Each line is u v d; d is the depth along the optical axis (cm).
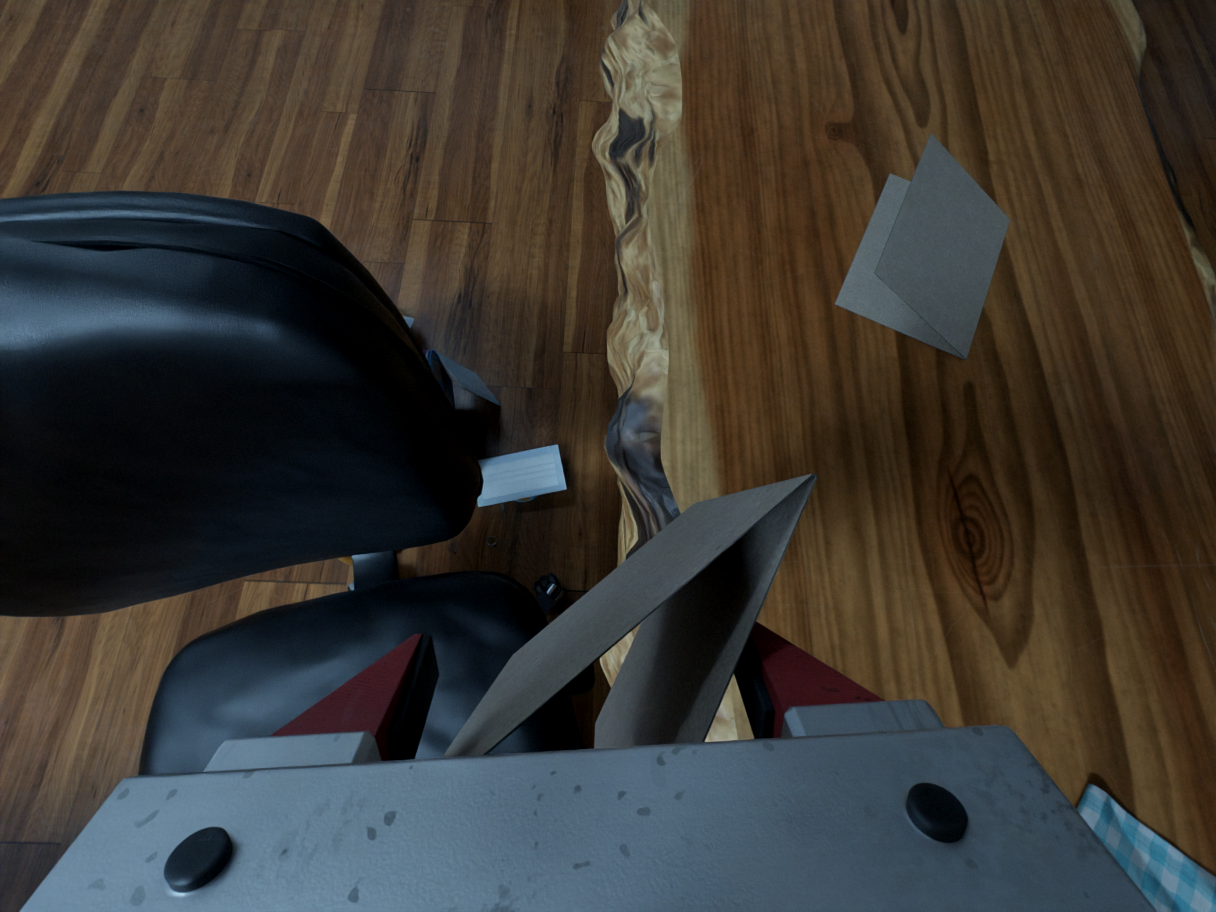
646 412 40.9
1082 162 50.3
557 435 121.3
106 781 97.0
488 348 127.6
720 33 54.1
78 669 102.6
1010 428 41.3
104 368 27.4
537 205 141.6
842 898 5.8
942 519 38.8
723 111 50.7
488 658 63.5
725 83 51.9
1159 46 170.5
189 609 106.7
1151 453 41.0
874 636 36.0
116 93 148.5
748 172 48.4
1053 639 36.4
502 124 150.1
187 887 6.0
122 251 26.7
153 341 26.9
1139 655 36.2
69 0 159.3
